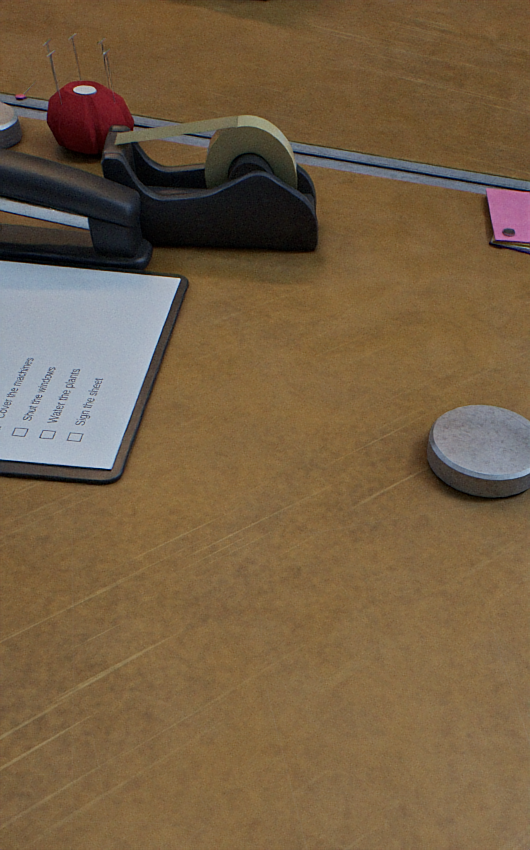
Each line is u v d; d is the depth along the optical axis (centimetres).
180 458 45.7
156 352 50.8
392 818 33.8
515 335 55.9
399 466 46.8
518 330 56.3
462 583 41.9
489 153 72.8
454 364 53.2
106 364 49.4
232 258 58.7
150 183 59.3
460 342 54.8
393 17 92.0
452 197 67.2
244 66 80.0
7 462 43.9
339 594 40.7
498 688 38.1
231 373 50.7
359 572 41.7
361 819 33.6
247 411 48.6
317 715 36.4
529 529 44.6
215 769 34.4
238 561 41.5
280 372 51.2
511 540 44.0
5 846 31.7
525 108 79.6
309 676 37.6
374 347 53.6
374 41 87.0
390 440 48.1
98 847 32.0
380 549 42.8
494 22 93.9
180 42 82.3
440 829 33.7
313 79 79.5
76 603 39.0
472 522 44.6
